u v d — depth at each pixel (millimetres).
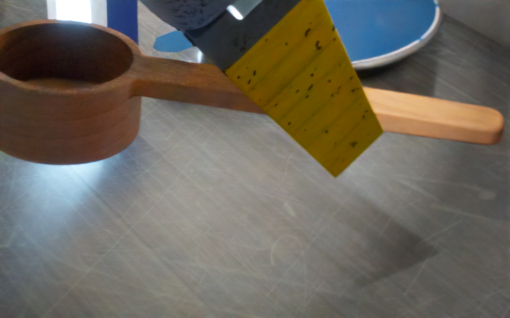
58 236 623
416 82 755
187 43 764
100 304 573
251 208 641
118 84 365
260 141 700
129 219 635
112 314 567
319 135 338
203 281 587
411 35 762
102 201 651
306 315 561
